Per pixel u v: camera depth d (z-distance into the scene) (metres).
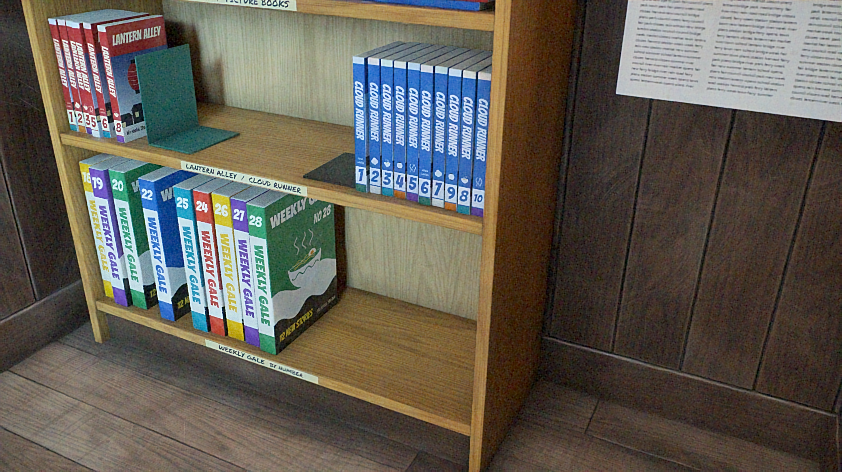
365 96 0.877
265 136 1.138
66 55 1.091
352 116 1.185
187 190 1.076
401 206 0.897
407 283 1.269
